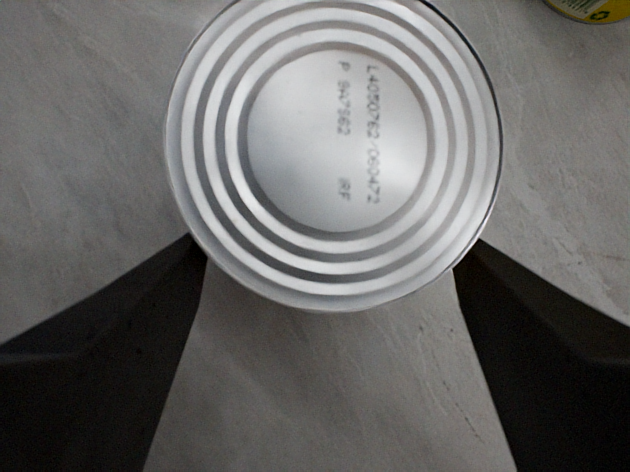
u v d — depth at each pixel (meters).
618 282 0.214
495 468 0.207
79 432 0.076
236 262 0.098
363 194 0.101
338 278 0.100
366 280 0.101
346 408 0.201
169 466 0.193
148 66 0.196
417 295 0.205
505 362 0.097
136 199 0.194
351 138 0.101
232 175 0.098
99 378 0.080
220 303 0.197
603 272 0.214
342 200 0.100
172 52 0.197
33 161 0.191
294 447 0.198
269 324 0.199
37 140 0.191
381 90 0.102
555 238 0.212
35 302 0.190
